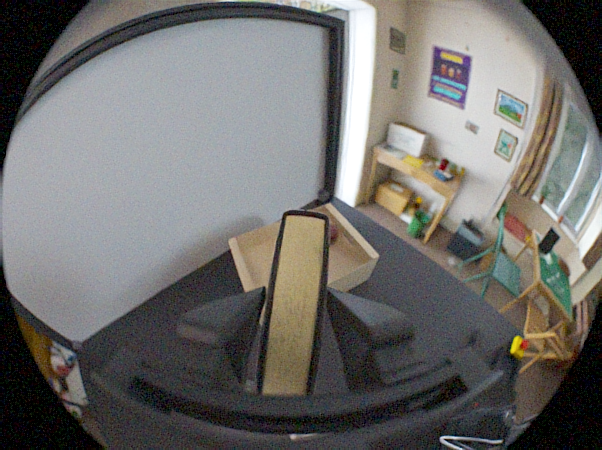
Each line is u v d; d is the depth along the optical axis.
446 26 0.744
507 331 0.329
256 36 0.325
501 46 0.446
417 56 1.206
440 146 1.576
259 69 0.396
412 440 0.168
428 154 1.698
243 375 0.075
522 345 0.215
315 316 0.114
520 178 0.903
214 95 0.366
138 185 0.342
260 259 0.562
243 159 0.531
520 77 0.480
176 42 0.219
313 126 0.640
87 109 0.153
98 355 0.255
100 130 0.205
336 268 0.538
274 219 0.766
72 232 0.219
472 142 1.257
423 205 2.057
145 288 0.470
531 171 0.768
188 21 0.192
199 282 0.567
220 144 0.455
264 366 0.096
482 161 1.247
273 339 0.107
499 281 0.840
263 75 0.414
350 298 0.101
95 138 0.203
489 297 1.173
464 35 0.676
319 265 0.130
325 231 0.138
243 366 0.077
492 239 1.399
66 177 0.170
